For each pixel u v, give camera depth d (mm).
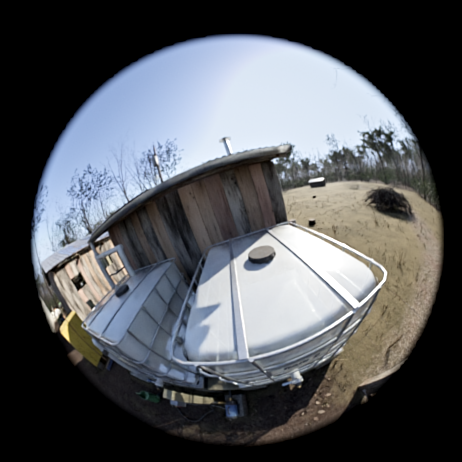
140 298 672
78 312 1035
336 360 653
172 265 1230
